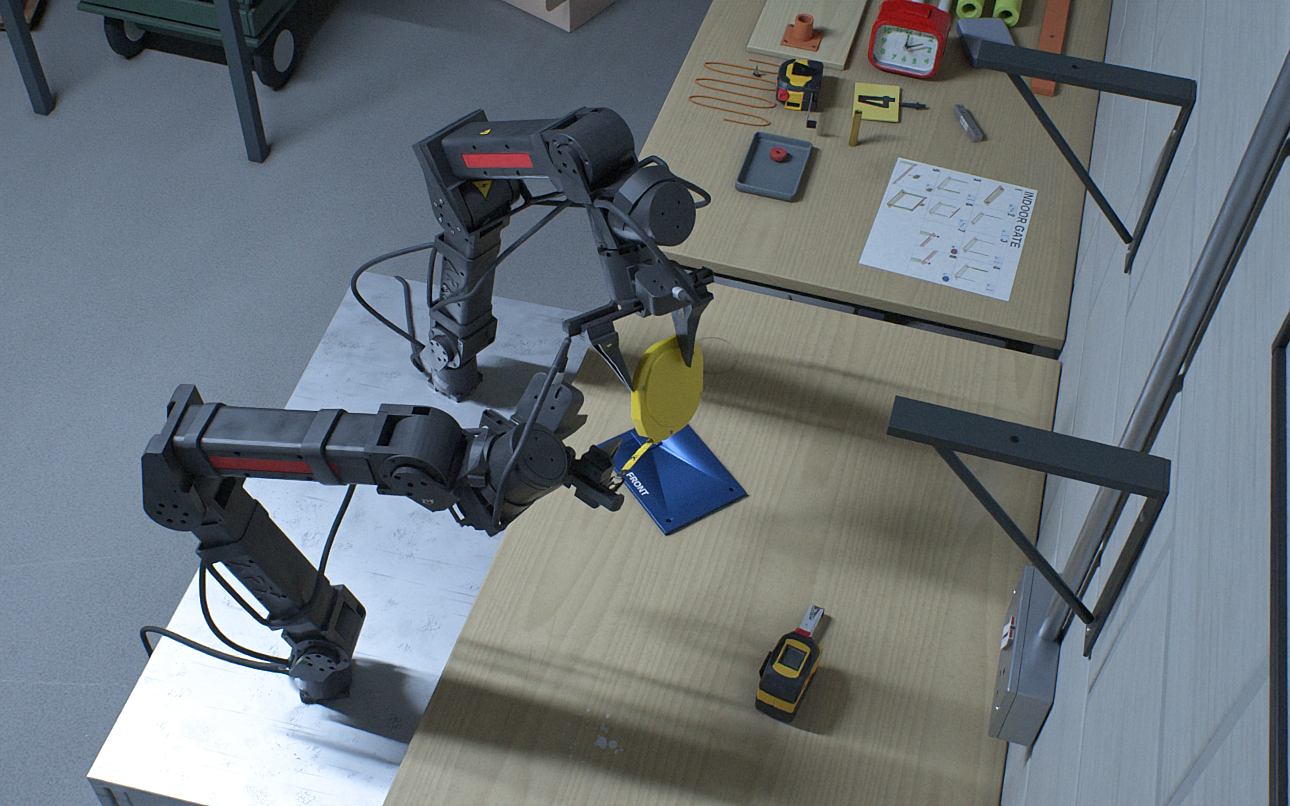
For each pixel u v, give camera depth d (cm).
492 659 157.6
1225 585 80.7
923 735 153.0
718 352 189.5
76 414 278.2
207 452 130.1
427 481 126.3
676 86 227.8
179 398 133.1
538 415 132.4
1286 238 85.9
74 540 258.5
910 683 157.2
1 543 257.6
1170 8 167.9
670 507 171.4
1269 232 90.6
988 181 214.4
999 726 134.8
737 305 195.4
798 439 179.9
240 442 129.2
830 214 208.5
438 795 146.8
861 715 154.4
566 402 131.4
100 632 246.0
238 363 288.3
